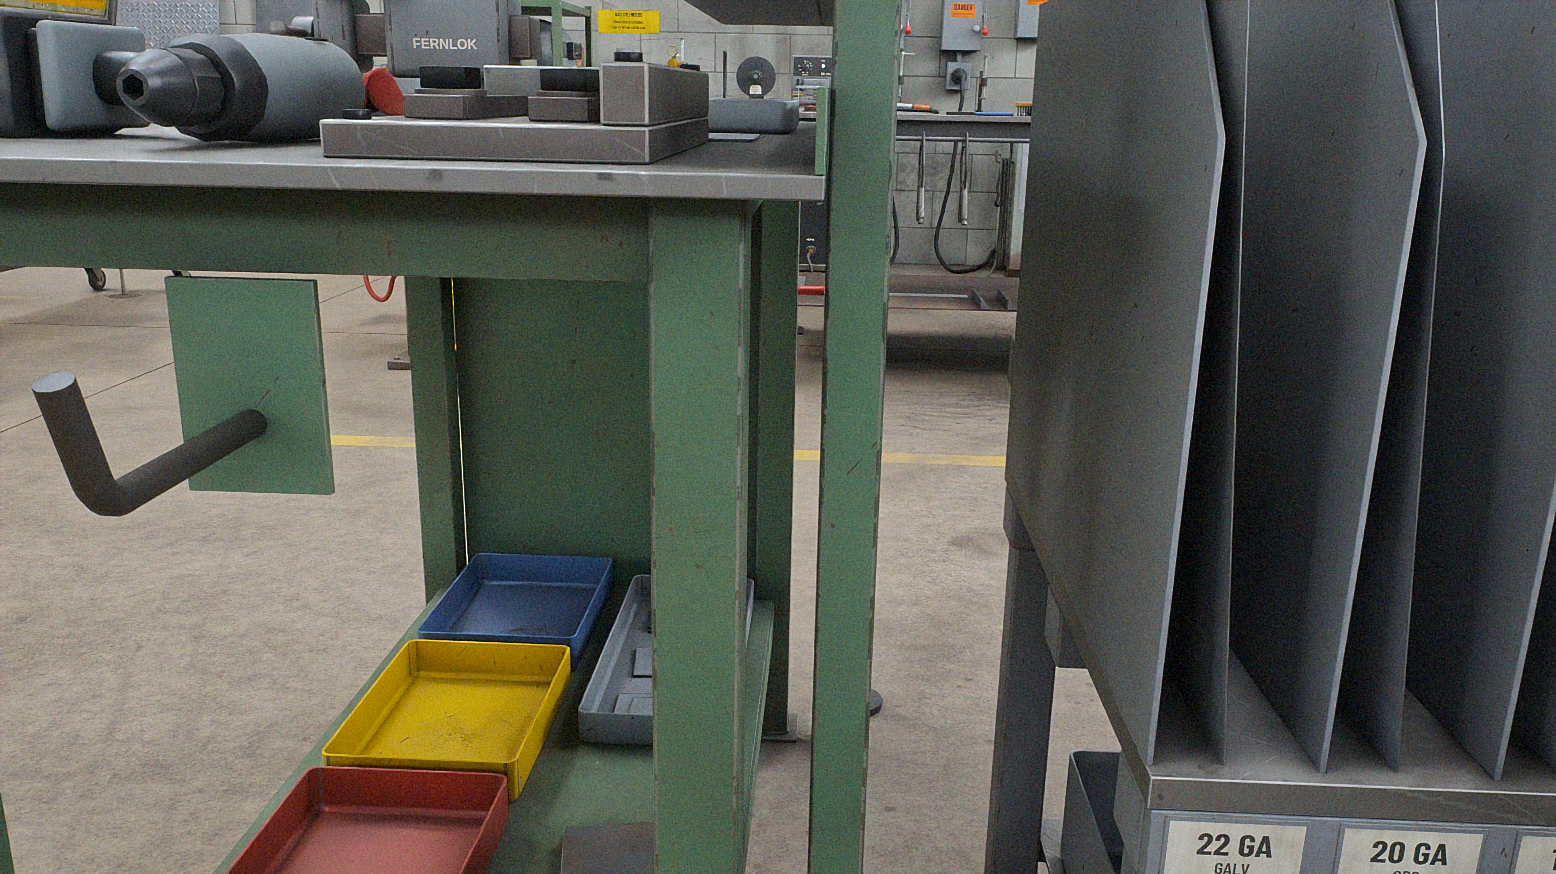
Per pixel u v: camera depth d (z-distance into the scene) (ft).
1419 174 1.923
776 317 5.347
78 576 7.656
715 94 21.913
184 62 2.160
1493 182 2.268
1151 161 2.322
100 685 6.285
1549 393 2.072
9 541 8.210
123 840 5.009
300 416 2.149
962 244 22.437
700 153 2.455
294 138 2.555
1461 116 2.392
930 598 7.582
